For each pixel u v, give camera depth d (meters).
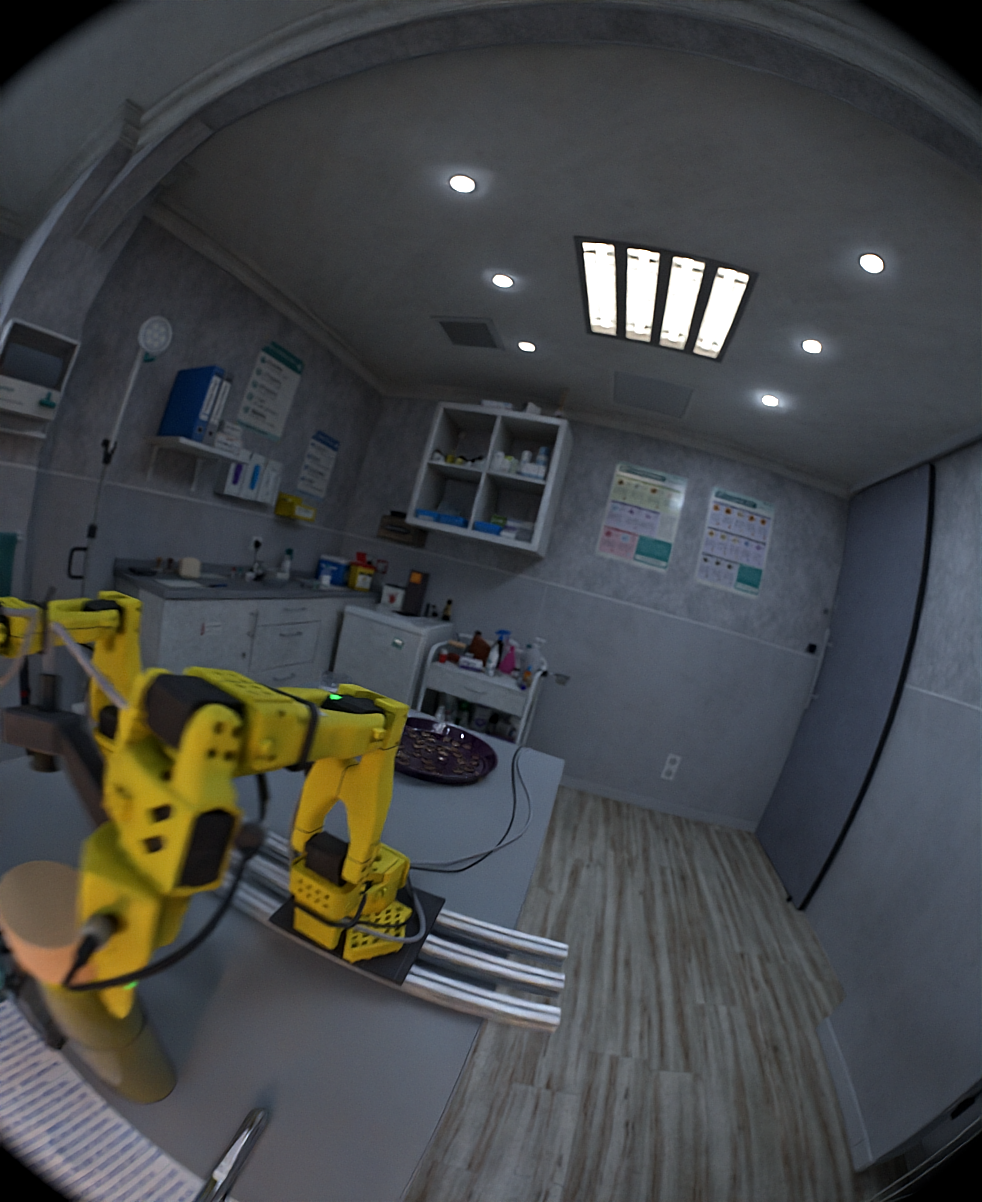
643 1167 0.408
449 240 1.267
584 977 1.176
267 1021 0.225
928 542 1.379
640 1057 0.817
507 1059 0.803
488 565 2.880
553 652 2.792
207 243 1.202
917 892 0.884
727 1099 0.596
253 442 2.032
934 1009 0.385
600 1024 0.960
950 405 0.979
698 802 2.579
